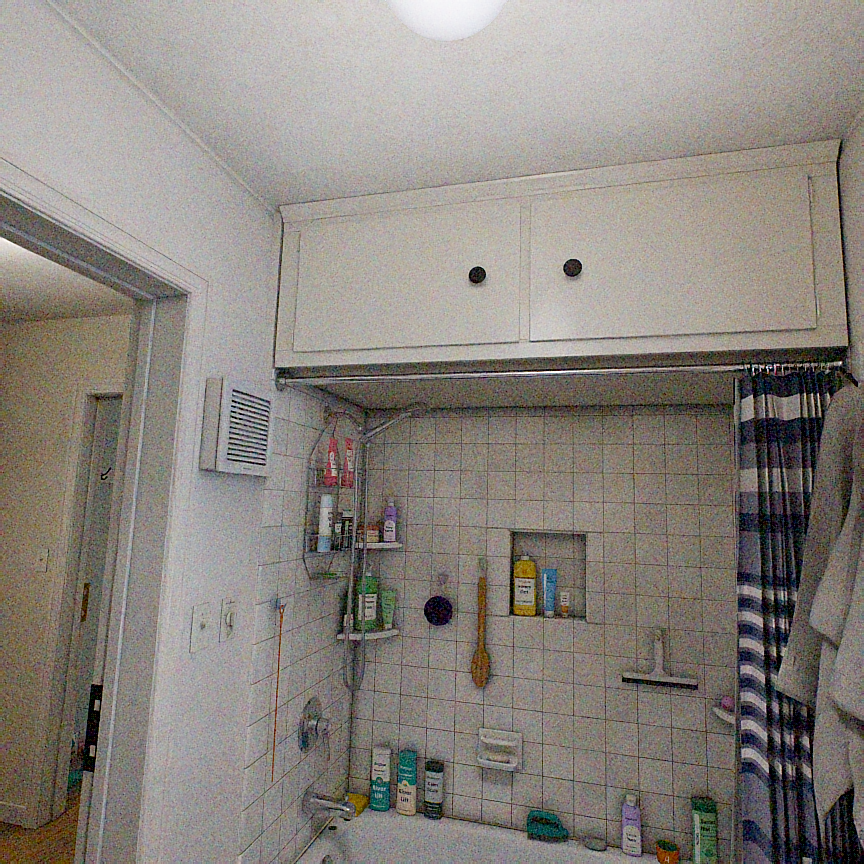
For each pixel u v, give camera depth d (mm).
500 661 2197
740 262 1436
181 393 1413
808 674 1232
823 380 1350
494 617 2225
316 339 1721
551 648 2155
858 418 1216
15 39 1010
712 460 2100
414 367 1706
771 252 1420
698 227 1475
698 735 1991
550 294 1552
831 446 1244
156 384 1429
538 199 1611
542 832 2017
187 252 1440
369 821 2128
